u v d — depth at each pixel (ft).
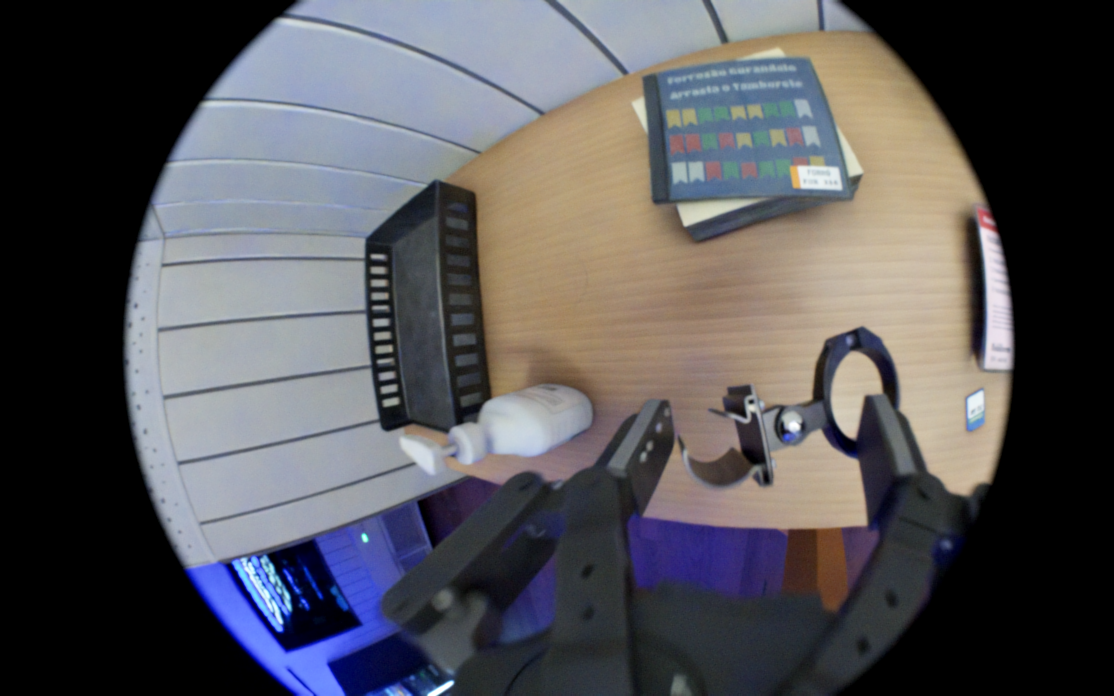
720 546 3.264
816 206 0.589
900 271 0.476
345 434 1.727
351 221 1.619
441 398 1.535
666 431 0.347
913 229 0.429
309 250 1.578
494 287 1.248
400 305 1.715
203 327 0.976
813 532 1.502
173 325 0.788
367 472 1.808
